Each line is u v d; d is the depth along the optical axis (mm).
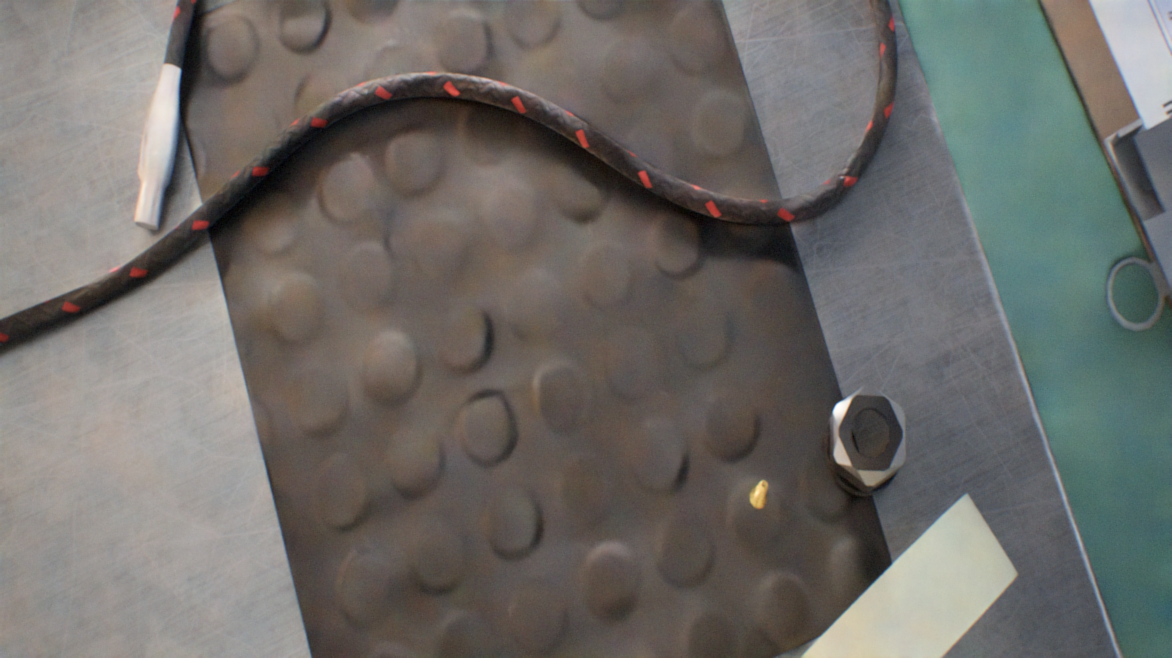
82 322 692
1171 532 772
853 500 680
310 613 670
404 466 680
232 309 691
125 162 704
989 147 804
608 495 679
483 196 701
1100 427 781
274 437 682
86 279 695
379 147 704
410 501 678
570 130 699
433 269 695
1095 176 802
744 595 673
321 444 682
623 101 709
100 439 684
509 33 713
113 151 705
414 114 707
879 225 703
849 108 712
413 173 702
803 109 711
